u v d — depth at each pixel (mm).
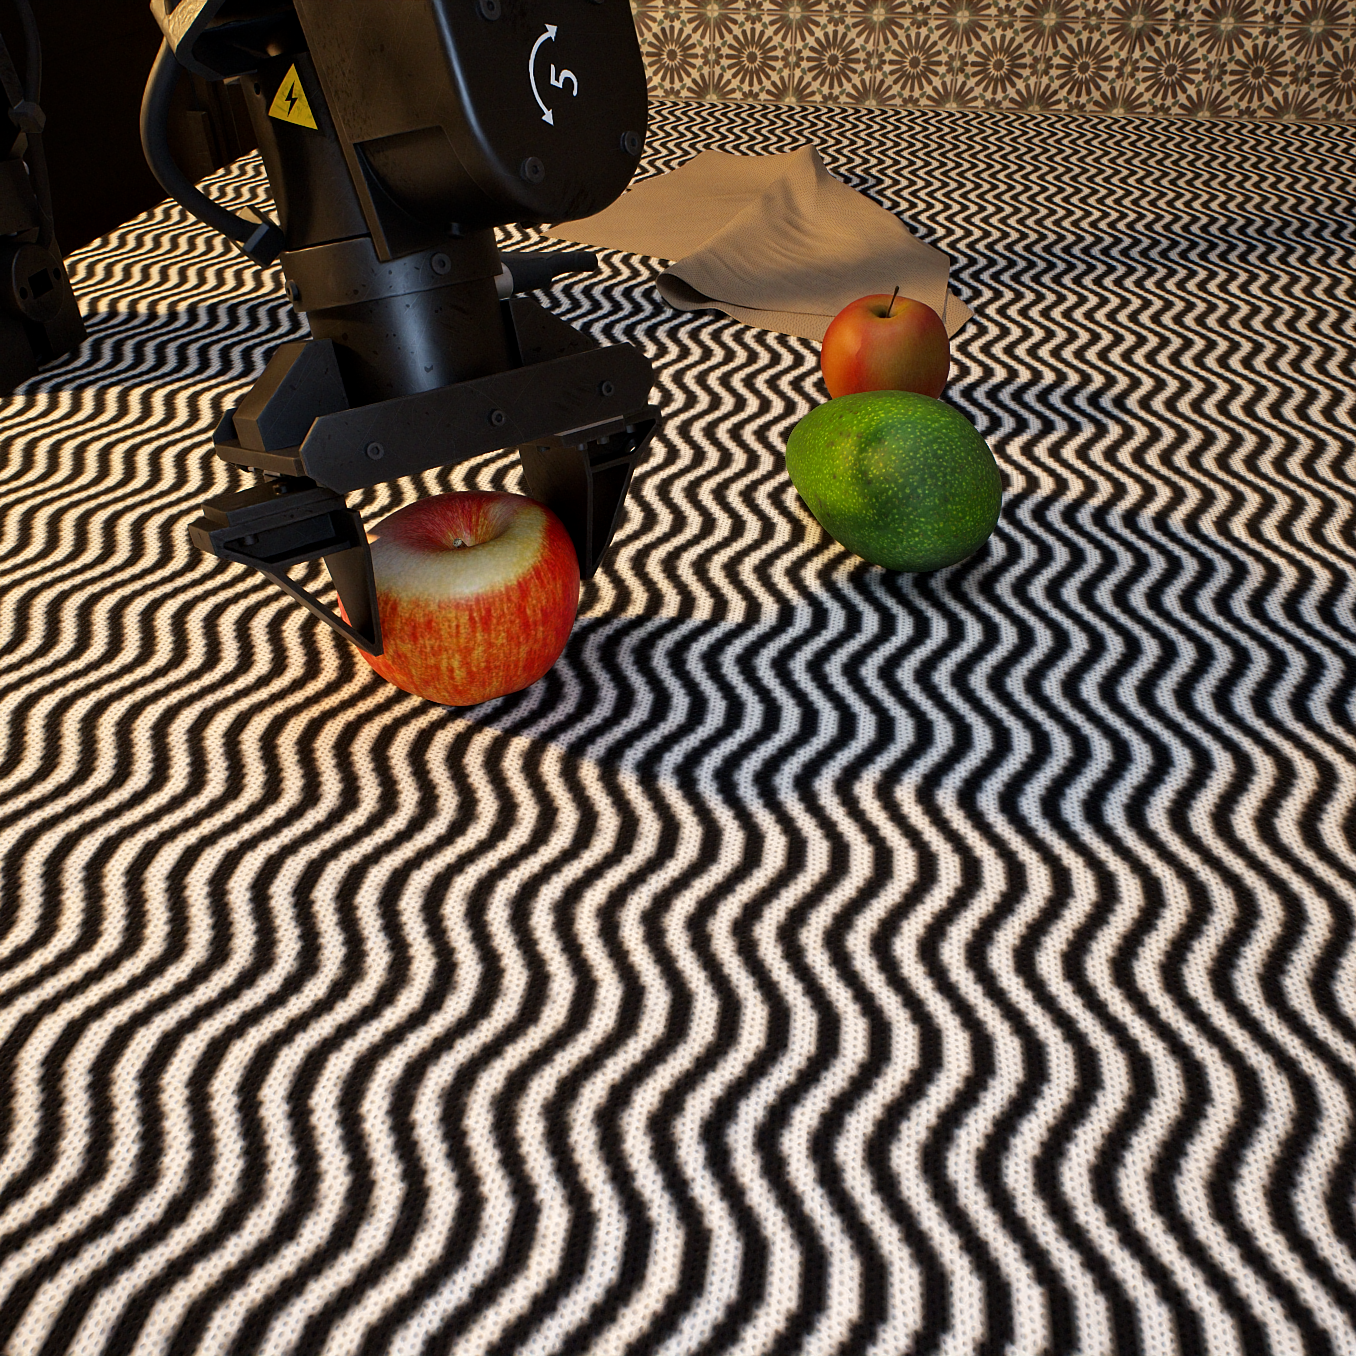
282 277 746
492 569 357
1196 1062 290
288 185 315
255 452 327
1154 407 594
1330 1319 242
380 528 378
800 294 717
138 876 338
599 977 310
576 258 381
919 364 540
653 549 483
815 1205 261
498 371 344
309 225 316
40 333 629
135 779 371
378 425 307
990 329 678
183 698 404
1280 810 361
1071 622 442
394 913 328
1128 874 340
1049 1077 287
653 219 843
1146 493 522
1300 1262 251
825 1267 250
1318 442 563
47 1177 265
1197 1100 282
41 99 1495
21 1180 265
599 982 309
